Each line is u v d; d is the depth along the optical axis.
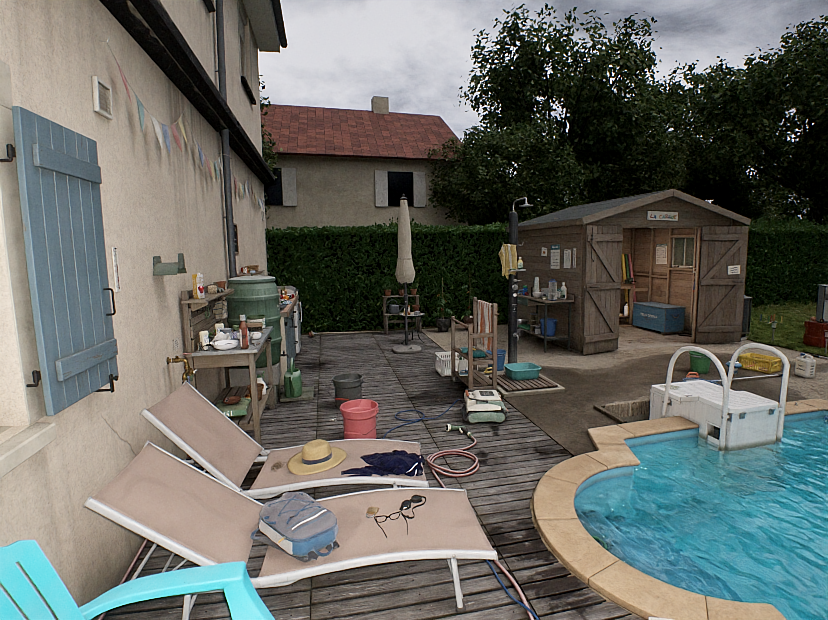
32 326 1.618
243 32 7.159
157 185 2.998
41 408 1.645
